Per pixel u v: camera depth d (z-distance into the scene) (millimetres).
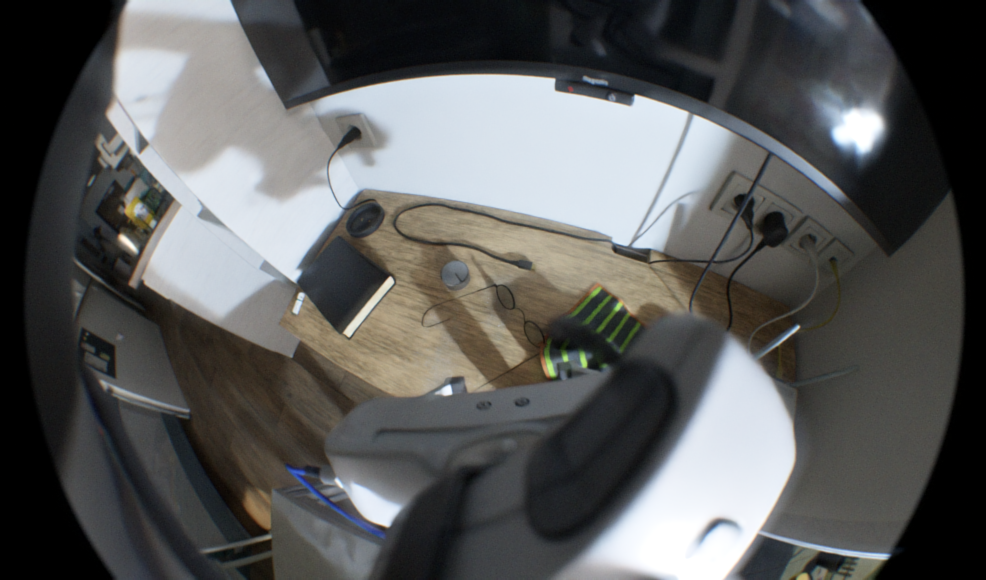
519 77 268
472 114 344
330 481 100
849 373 156
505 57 166
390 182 561
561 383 148
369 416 136
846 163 66
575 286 432
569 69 159
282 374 1059
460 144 406
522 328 410
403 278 473
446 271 442
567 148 346
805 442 212
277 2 99
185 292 509
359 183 599
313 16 130
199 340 1222
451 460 95
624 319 397
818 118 65
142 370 728
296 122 366
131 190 875
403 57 182
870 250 125
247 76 216
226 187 283
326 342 432
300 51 172
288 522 254
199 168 217
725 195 272
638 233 435
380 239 522
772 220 241
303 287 456
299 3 110
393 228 531
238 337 1186
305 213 482
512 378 379
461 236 500
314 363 1072
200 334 1245
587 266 446
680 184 309
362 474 90
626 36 115
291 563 215
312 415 963
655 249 448
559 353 348
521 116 323
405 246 505
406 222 534
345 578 215
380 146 460
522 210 507
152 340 1108
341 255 478
